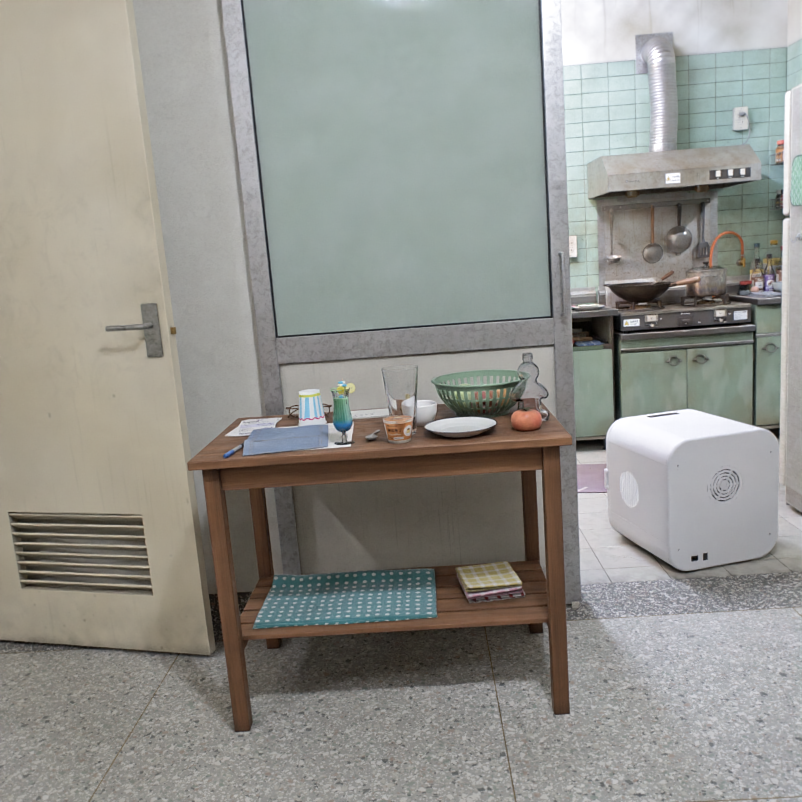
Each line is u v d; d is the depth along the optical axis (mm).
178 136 2335
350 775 1783
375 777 1769
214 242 2391
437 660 2262
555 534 1863
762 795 1619
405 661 2270
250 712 1999
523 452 1837
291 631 1986
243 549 2575
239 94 2263
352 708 2051
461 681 2141
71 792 1798
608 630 2361
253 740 1944
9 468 2427
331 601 2135
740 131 4531
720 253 4662
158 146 2342
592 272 4701
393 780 1754
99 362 2263
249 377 2467
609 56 4474
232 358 2457
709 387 4291
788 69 4441
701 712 1918
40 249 2240
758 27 4426
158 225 2147
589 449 4475
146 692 2209
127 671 2336
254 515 2324
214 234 2387
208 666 2329
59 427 2346
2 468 2434
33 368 2328
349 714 2025
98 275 2207
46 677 2337
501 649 2297
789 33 4404
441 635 2410
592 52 4472
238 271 2406
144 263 2161
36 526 2459
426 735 1910
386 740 1903
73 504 2388
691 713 1917
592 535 3143
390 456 1811
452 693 2085
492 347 2383
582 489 3736
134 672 2327
